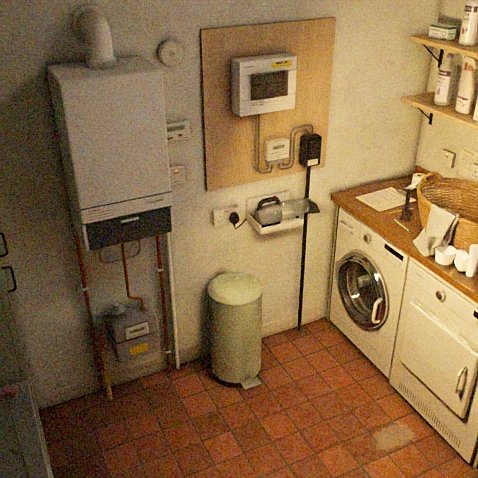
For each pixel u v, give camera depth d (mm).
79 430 2992
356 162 3325
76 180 2314
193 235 3054
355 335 3508
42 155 2512
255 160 2960
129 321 2910
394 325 3113
